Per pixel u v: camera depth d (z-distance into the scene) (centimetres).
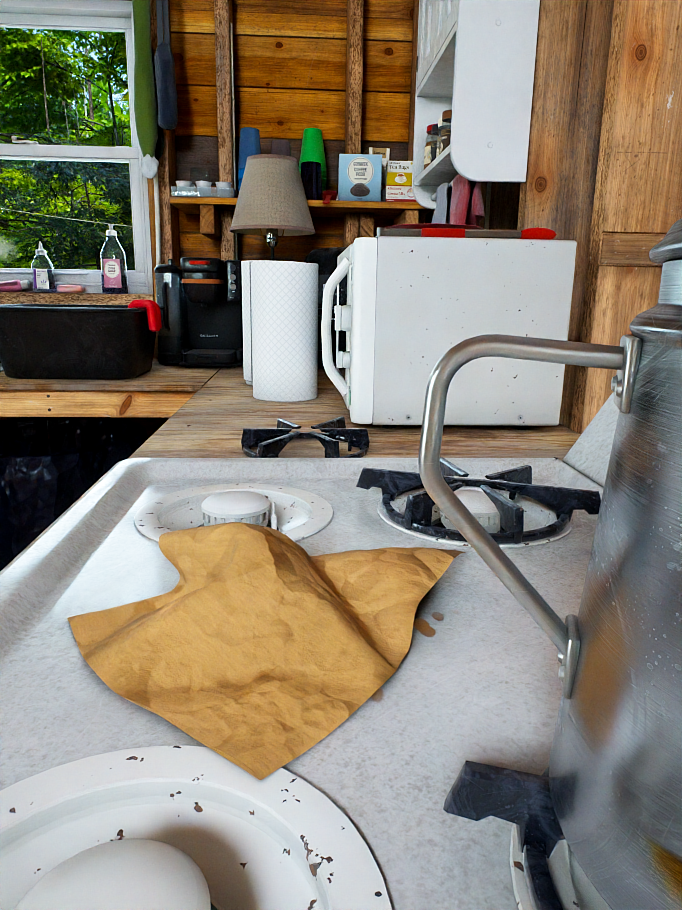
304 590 38.5
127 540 55.0
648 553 17.2
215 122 220.5
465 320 102.5
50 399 158.2
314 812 26.2
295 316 131.2
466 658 38.0
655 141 97.7
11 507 163.7
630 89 95.7
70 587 46.2
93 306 184.8
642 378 18.1
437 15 145.8
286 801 26.7
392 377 104.0
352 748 30.3
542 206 135.3
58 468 165.2
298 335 132.3
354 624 38.3
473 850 24.9
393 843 25.1
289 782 27.7
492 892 23.1
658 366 17.2
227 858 26.2
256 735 30.3
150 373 177.5
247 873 25.5
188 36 213.7
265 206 179.3
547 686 35.4
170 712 31.8
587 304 105.8
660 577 16.7
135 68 190.4
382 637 39.4
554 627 21.7
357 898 22.5
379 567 43.3
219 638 36.1
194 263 182.8
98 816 27.4
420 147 174.9
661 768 16.8
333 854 24.2
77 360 161.1
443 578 48.6
